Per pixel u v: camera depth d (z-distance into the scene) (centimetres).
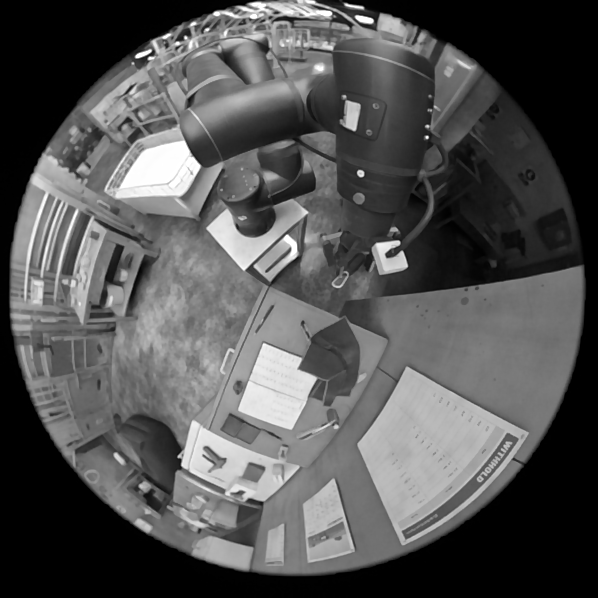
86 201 63.1
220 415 56.6
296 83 11.3
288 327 60.3
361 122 10.0
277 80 11.1
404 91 5.7
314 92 11.6
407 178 13.3
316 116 14.6
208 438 59.5
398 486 16.5
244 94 11.1
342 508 21.0
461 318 30.3
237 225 75.2
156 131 178.0
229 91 10.9
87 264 70.6
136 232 141.7
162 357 144.2
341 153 14.5
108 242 84.0
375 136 10.5
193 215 139.3
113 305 112.6
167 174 105.9
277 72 197.9
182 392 141.1
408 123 8.3
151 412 136.2
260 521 36.6
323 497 30.5
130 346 144.0
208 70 10.7
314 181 57.3
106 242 81.8
